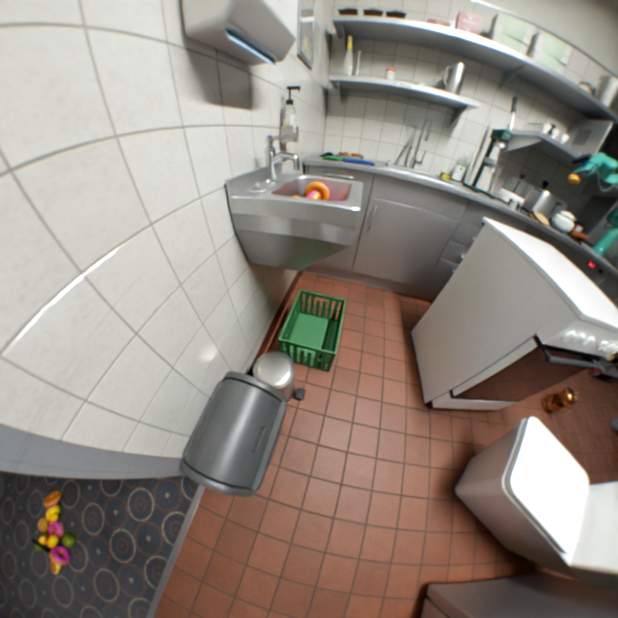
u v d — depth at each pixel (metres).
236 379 0.536
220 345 0.636
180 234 0.353
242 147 0.435
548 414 0.803
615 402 0.717
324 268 1.584
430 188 0.845
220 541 0.538
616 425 0.563
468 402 0.755
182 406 0.483
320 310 1.375
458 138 0.898
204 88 0.244
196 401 0.550
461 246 1.011
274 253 0.593
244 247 0.602
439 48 0.509
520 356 0.436
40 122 0.075
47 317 0.154
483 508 0.478
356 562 0.497
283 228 0.490
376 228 1.136
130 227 0.243
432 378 0.918
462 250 1.026
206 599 0.375
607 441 0.555
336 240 0.474
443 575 0.410
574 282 0.349
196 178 0.338
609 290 0.634
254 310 0.861
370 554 0.514
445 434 0.823
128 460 0.298
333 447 0.816
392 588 0.412
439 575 0.414
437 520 0.570
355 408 0.937
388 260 1.281
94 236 0.192
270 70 0.380
